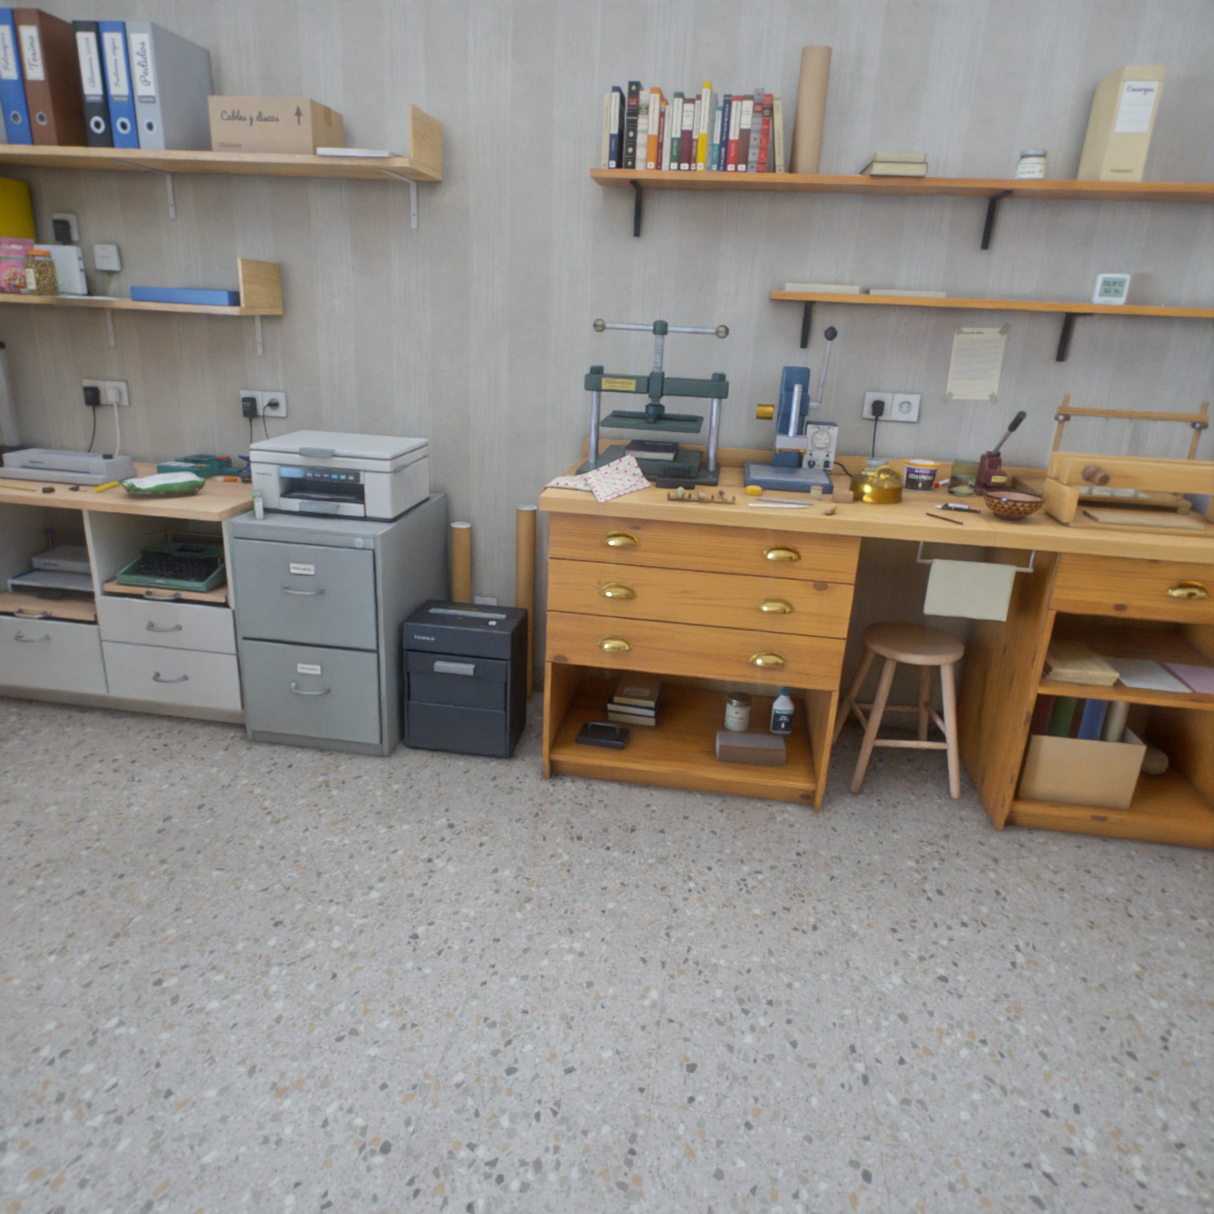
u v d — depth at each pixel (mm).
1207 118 2386
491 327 2853
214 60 2724
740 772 2552
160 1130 1491
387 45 2636
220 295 2683
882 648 2568
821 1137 1534
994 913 2136
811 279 2661
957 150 2497
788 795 2572
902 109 2485
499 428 2956
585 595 2405
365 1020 1732
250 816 2381
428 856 2246
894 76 2463
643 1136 1519
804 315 2679
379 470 2560
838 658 2352
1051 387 2656
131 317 3030
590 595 2403
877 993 1865
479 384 2919
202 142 2708
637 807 2511
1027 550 2441
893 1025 1783
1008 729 2457
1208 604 2181
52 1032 1674
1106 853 2404
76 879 2100
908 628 2733
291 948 1912
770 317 2713
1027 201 2510
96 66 2495
